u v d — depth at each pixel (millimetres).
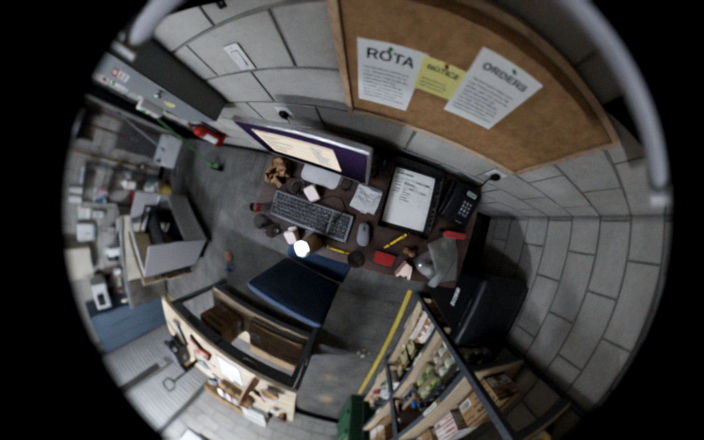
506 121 286
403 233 770
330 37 224
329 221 756
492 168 564
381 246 768
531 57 109
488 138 386
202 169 1537
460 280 899
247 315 1229
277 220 773
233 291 1478
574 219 495
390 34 190
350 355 1452
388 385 1035
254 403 555
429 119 424
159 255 739
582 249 400
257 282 642
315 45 248
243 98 501
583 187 286
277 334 1134
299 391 1413
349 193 777
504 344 668
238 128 899
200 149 1549
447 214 717
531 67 125
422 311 1287
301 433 895
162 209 1062
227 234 1505
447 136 474
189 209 1342
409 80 299
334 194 777
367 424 841
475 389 349
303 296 724
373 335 1465
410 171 776
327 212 749
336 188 778
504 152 407
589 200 307
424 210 769
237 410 744
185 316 666
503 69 165
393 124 541
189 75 260
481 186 798
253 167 1532
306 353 1020
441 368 700
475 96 266
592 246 336
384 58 253
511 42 108
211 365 568
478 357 644
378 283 1488
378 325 1470
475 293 681
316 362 1445
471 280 785
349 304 1480
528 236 872
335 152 416
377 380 1319
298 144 441
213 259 1492
